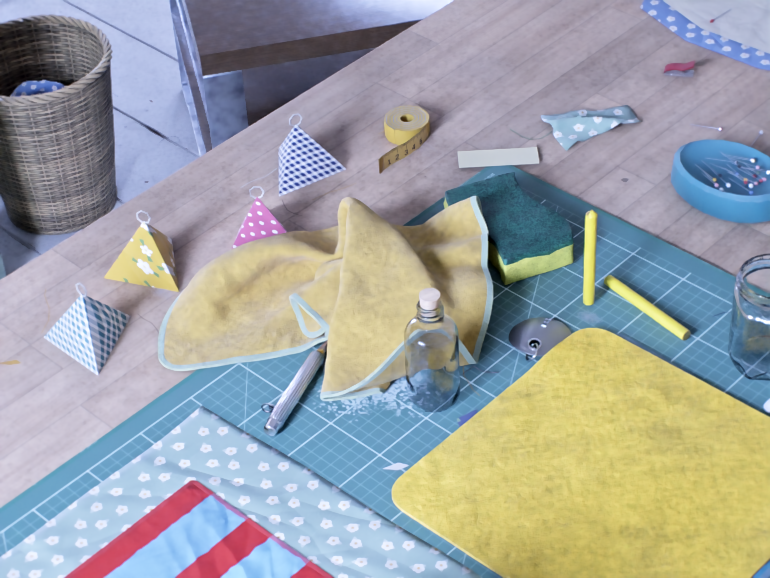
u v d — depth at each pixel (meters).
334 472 1.275
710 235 1.463
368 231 1.391
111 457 1.297
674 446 1.271
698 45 1.679
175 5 3.207
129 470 1.286
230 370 1.362
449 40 1.707
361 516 1.241
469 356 1.338
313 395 1.337
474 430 1.293
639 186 1.518
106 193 3.003
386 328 1.346
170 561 1.217
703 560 1.190
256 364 1.366
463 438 1.288
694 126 1.580
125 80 3.348
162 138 3.199
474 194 1.473
